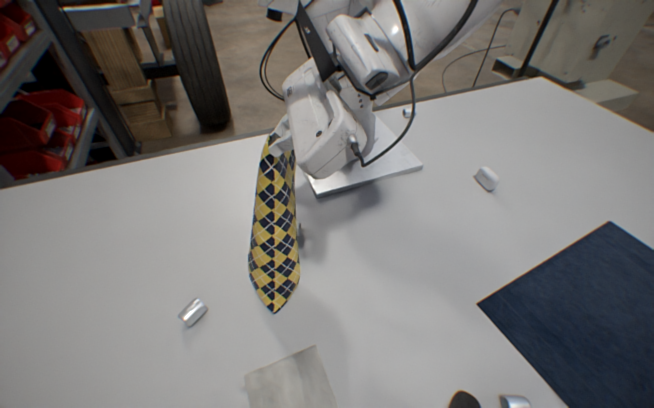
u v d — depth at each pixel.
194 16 1.699
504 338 0.515
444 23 0.296
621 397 0.454
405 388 0.462
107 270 0.593
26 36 1.208
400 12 0.274
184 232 0.660
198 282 0.579
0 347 0.493
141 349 0.494
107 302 0.549
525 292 0.570
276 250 0.495
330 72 0.342
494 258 0.626
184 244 0.639
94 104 1.610
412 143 0.901
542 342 0.507
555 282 0.585
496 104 1.070
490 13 0.306
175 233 0.658
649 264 0.616
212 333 0.514
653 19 4.331
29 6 1.260
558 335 0.516
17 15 1.249
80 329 0.515
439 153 0.869
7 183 0.996
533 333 0.517
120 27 1.684
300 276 0.591
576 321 0.533
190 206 0.713
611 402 0.449
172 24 1.665
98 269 0.595
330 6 0.580
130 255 0.618
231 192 0.747
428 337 0.514
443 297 0.565
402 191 0.759
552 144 0.908
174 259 0.613
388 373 0.476
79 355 0.487
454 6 0.289
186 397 0.449
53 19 1.411
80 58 1.588
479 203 0.734
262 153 0.417
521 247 0.646
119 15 1.648
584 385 0.464
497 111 1.037
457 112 1.029
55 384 0.458
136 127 2.040
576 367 0.482
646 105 2.593
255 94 2.624
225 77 2.844
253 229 0.495
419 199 0.740
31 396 0.447
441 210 0.716
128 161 0.829
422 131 0.946
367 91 0.333
